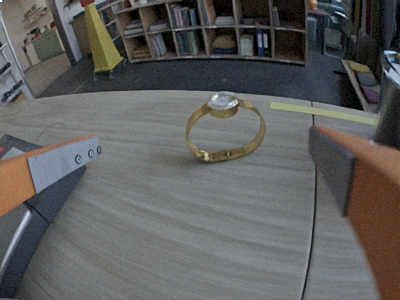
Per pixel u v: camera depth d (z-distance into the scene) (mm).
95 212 182
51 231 172
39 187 65
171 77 2264
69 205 192
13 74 2286
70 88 2775
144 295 128
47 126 311
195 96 276
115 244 159
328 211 146
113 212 180
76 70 3319
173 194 184
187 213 170
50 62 4772
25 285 130
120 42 3848
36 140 291
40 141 285
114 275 140
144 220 171
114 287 133
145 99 294
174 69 2391
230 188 178
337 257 120
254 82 1947
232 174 187
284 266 127
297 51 2186
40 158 66
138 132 247
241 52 2206
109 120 276
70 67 3602
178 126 242
